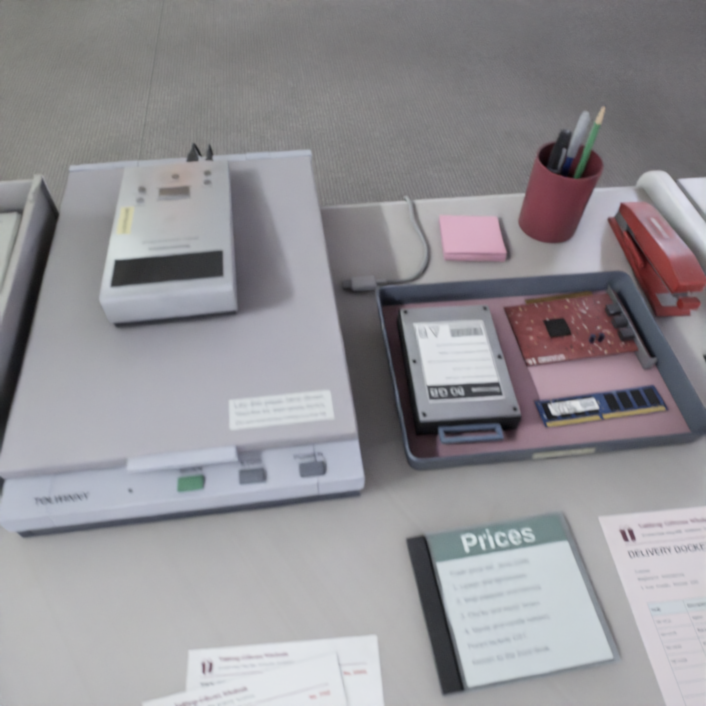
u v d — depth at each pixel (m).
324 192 1.942
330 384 0.527
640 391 0.603
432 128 2.193
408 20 2.757
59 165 2.000
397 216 0.778
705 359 0.640
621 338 0.633
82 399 0.511
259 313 0.577
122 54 2.490
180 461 0.479
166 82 2.354
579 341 0.637
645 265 0.719
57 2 2.796
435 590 0.478
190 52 2.513
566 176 0.729
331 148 2.098
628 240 0.735
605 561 0.504
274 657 0.452
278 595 0.480
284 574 0.491
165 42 2.565
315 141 2.122
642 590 0.489
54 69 2.401
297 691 0.437
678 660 0.456
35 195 0.652
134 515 0.489
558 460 0.562
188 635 0.460
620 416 0.584
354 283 0.687
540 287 0.681
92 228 0.648
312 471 0.493
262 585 0.485
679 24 2.816
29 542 0.501
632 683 0.446
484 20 2.779
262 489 0.486
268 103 2.273
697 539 0.516
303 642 0.459
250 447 0.495
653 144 2.168
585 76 2.470
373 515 0.524
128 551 0.499
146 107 2.237
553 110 2.295
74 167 0.717
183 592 0.480
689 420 0.582
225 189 0.647
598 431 0.575
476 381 0.576
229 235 0.588
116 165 0.720
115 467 0.494
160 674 0.443
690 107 2.340
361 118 2.223
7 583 0.480
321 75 2.417
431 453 0.556
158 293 0.531
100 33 2.606
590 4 2.928
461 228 0.752
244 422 0.501
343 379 0.531
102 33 2.606
